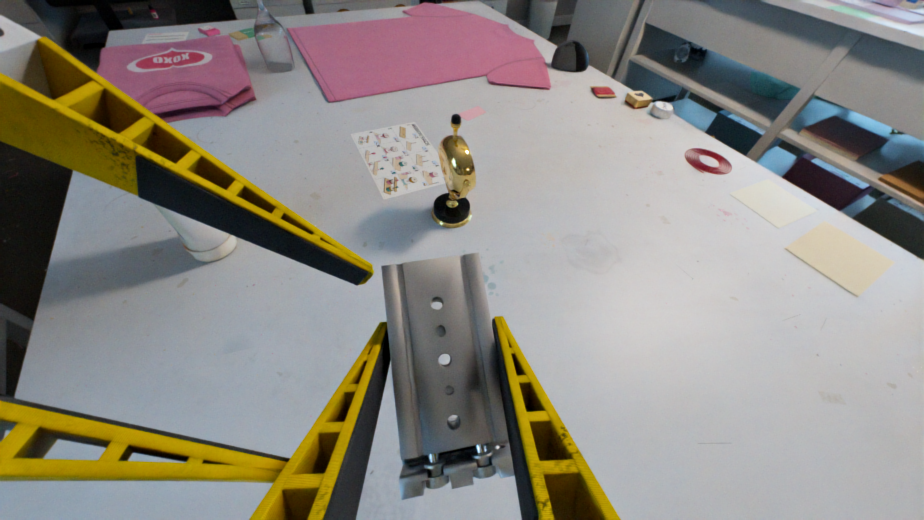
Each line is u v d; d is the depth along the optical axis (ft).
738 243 1.834
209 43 2.777
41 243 4.713
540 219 1.856
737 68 6.159
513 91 2.825
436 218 1.782
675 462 1.140
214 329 1.335
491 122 2.482
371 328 1.381
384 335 0.458
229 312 1.386
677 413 1.242
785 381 1.348
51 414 0.235
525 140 2.356
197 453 0.273
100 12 5.351
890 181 4.018
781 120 4.634
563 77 3.067
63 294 1.390
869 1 4.092
